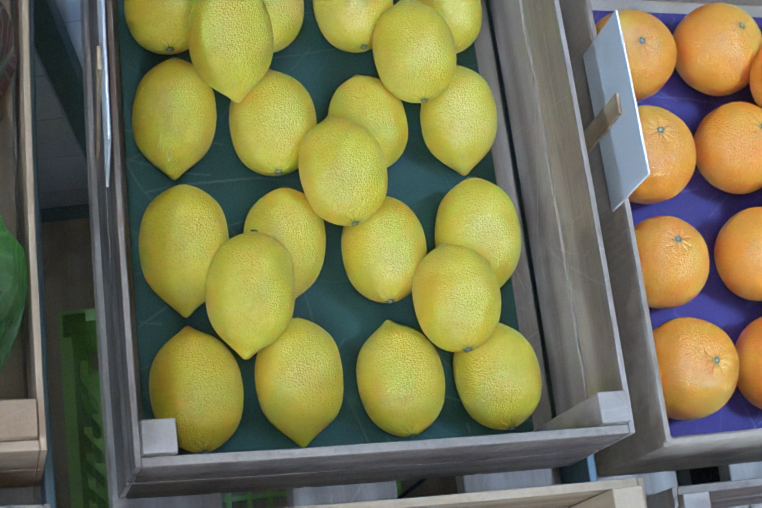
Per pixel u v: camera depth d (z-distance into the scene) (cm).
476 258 91.2
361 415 93.3
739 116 108.5
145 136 91.9
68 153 149.6
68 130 144.0
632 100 94.1
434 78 94.9
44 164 151.6
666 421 93.4
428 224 99.1
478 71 104.3
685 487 92.2
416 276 91.6
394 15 95.7
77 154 150.2
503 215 94.6
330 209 90.3
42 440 70.3
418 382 89.2
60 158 150.6
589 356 91.0
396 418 89.2
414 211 99.2
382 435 93.2
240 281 85.9
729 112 109.1
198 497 89.1
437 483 145.4
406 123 97.0
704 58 110.8
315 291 95.3
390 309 96.3
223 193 96.0
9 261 76.7
